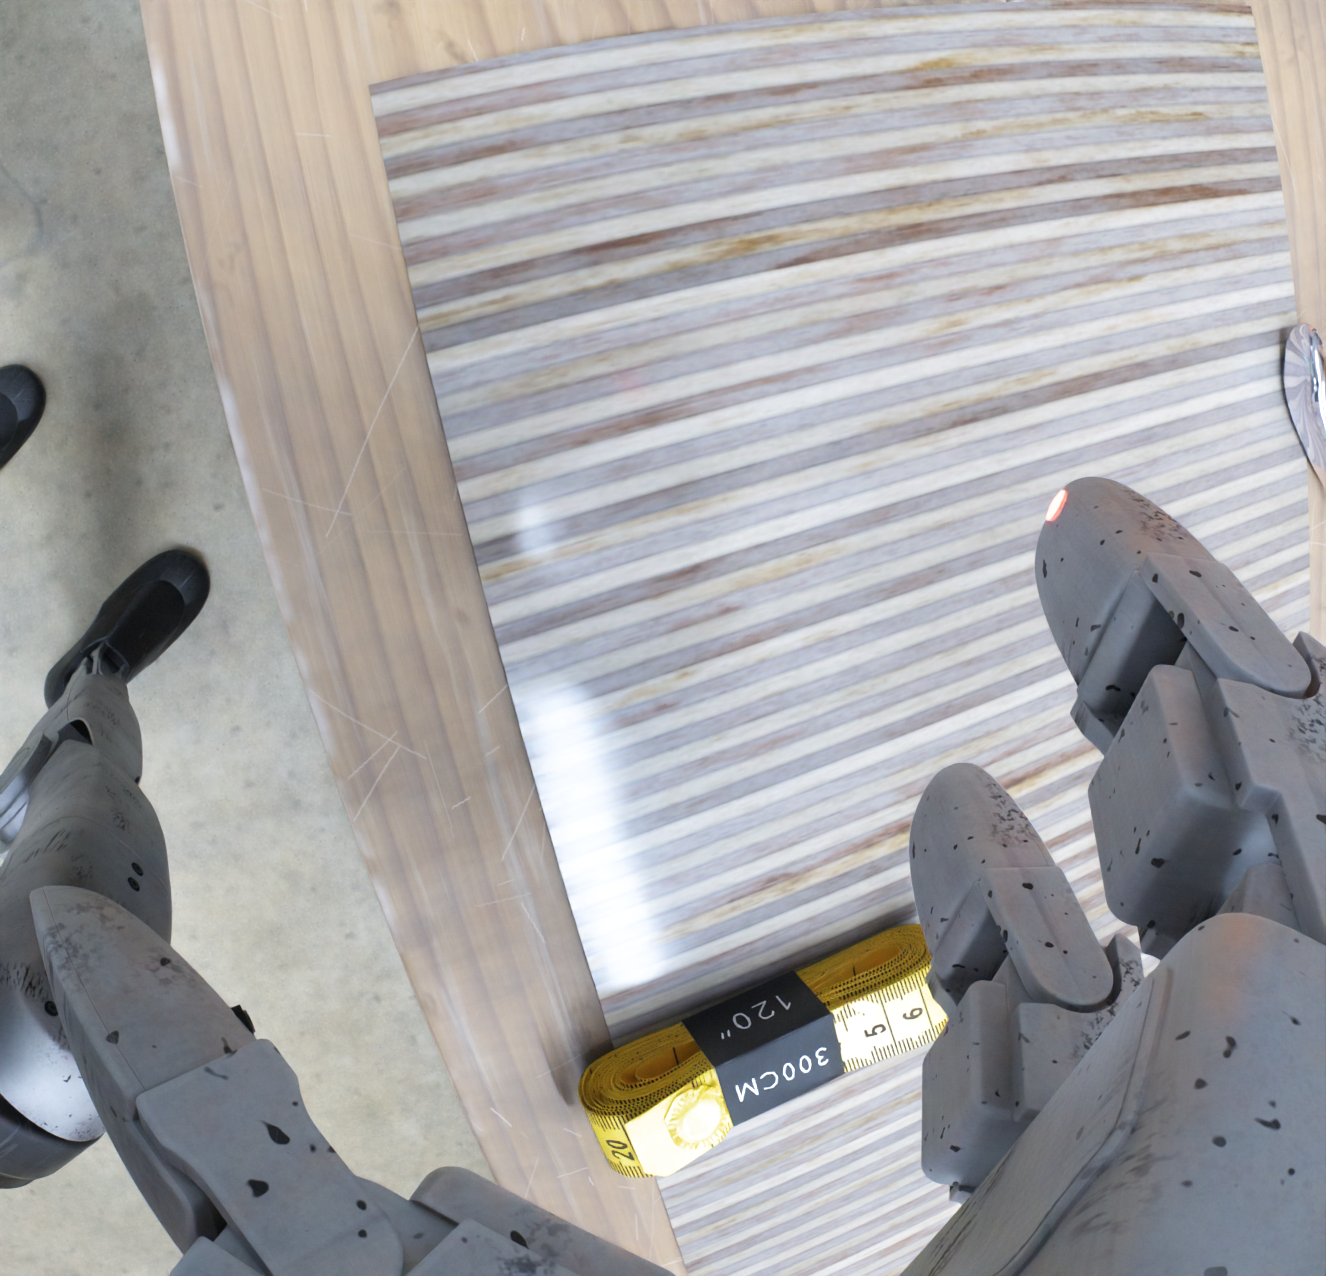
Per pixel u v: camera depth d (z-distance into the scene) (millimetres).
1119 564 151
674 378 242
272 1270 78
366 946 1231
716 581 257
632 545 248
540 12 212
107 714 798
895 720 284
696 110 227
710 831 274
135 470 1018
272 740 1136
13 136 884
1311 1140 74
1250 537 315
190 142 195
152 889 561
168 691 1083
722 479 252
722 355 244
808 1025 273
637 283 233
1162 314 283
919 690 285
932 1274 111
